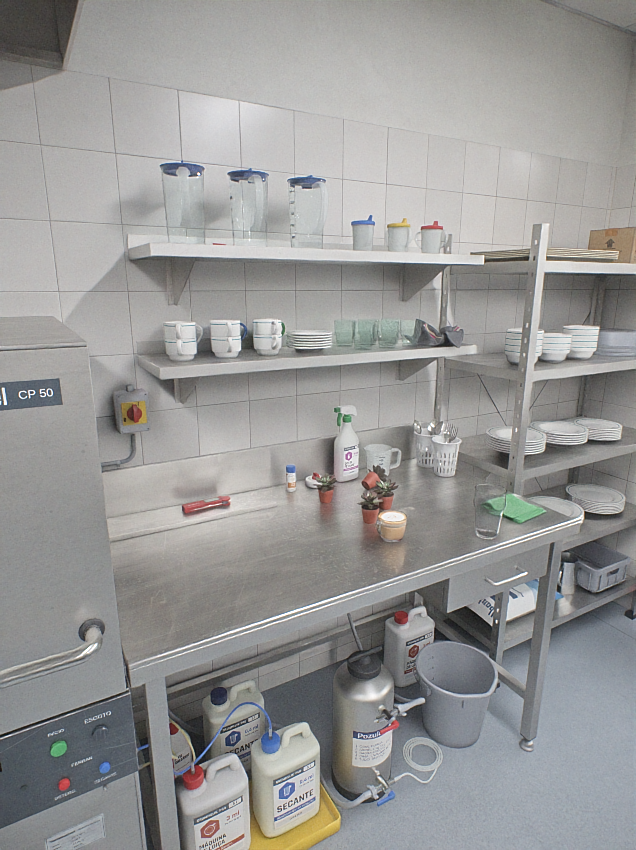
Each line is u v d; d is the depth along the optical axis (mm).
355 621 2192
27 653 850
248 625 1095
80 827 985
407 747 1850
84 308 1474
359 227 1839
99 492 847
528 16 1984
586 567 2423
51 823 955
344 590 1221
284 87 1603
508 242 2196
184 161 1514
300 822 1559
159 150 1475
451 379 2216
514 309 2304
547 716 1984
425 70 1824
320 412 1935
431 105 1867
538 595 1700
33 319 1261
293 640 2120
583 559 2708
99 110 1384
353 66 1694
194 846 1389
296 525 1576
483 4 1877
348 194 1789
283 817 1520
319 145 1700
